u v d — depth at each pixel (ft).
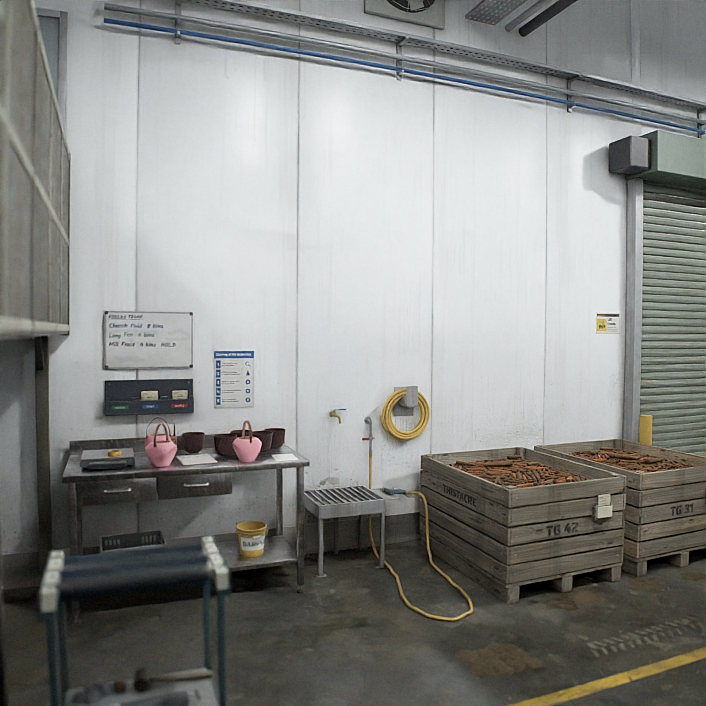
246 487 14.928
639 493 13.946
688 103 19.608
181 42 14.008
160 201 13.972
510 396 17.701
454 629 11.582
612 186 18.898
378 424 16.180
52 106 9.189
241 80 14.557
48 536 12.894
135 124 13.706
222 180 14.477
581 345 18.616
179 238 14.158
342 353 15.742
